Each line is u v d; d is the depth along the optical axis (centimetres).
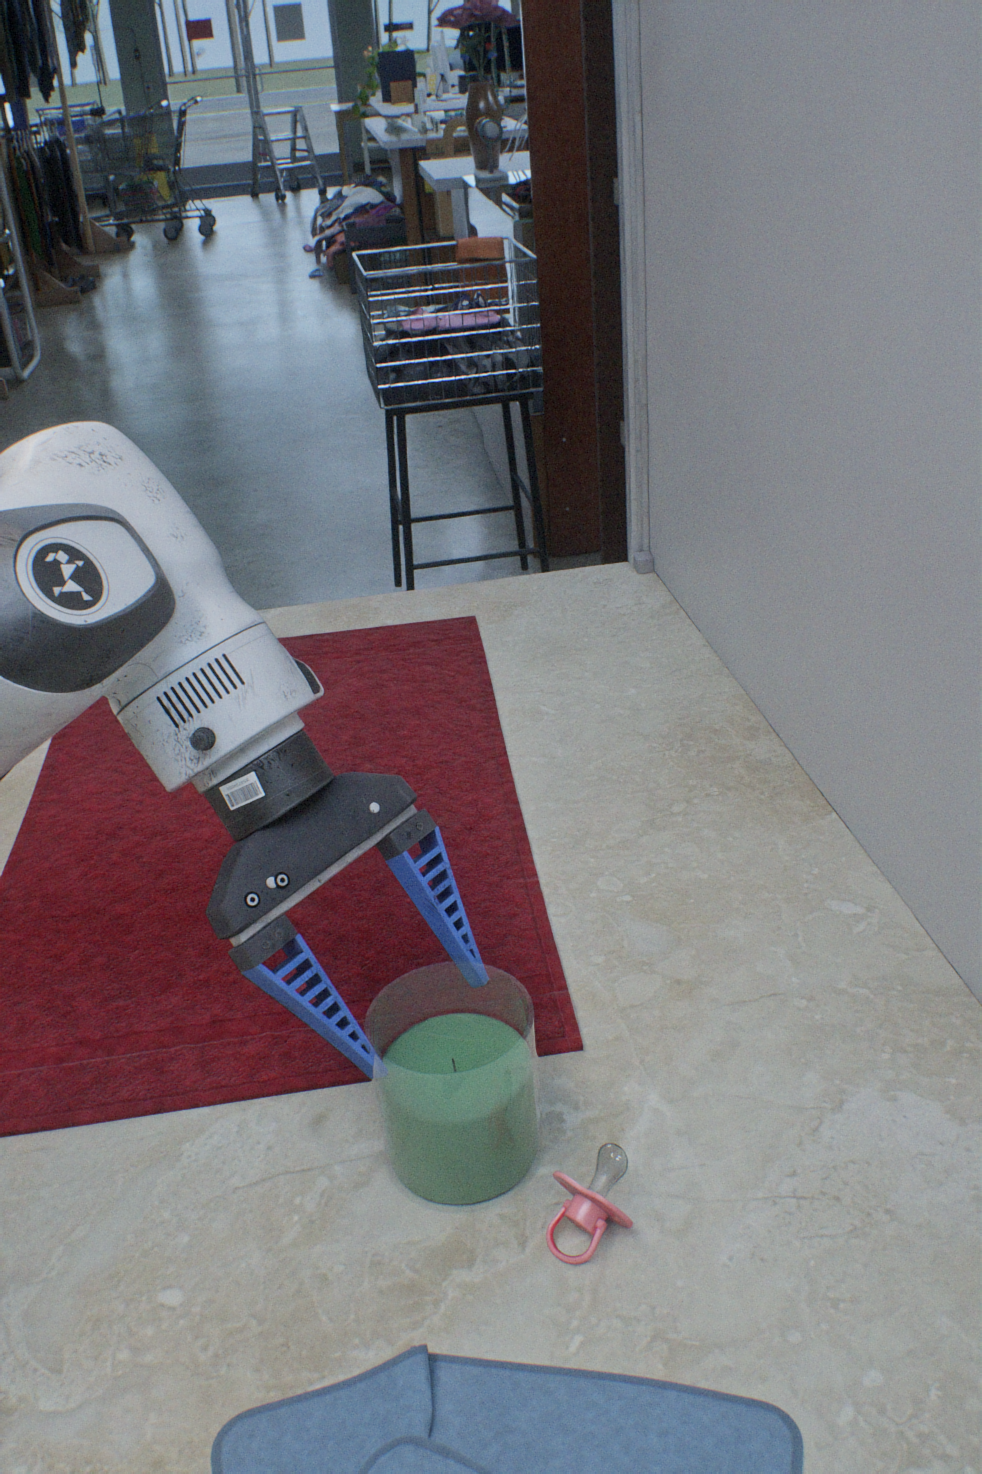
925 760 79.6
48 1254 65.8
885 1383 56.4
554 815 98.1
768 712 107.8
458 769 104.4
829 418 86.7
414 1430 55.3
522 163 460.3
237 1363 59.7
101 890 93.2
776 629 102.9
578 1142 69.9
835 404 85.4
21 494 59.0
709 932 84.6
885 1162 67.2
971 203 64.9
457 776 103.4
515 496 358.8
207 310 759.1
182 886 92.9
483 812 98.5
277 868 64.4
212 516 434.9
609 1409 56.3
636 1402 56.5
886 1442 53.9
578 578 138.7
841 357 83.4
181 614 62.3
